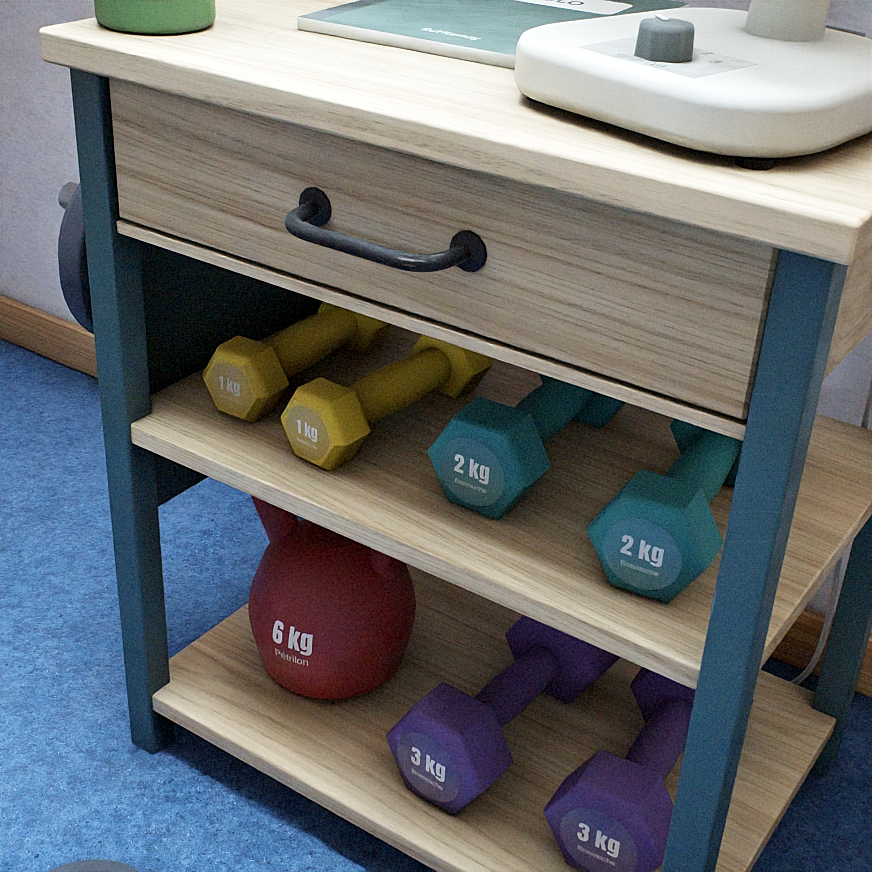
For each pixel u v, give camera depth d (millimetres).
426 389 886
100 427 1462
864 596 945
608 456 862
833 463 868
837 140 585
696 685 678
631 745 901
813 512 812
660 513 693
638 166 568
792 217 532
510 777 928
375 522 778
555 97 621
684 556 695
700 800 703
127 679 990
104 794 975
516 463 760
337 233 654
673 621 706
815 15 650
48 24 1386
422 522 781
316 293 725
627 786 823
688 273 588
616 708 999
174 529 1290
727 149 568
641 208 570
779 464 594
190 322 926
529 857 864
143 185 772
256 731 957
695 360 604
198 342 940
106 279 818
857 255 529
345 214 691
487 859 861
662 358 614
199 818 959
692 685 680
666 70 583
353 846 942
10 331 1625
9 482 1352
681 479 751
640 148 592
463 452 772
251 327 987
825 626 1030
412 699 997
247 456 839
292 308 1024
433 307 681
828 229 525
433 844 870
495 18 792
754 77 581
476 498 781
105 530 1283
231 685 1000
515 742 960
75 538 1268
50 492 1339
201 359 949
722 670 659
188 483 982
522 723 979
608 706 1000
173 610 1176
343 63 706
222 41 738
